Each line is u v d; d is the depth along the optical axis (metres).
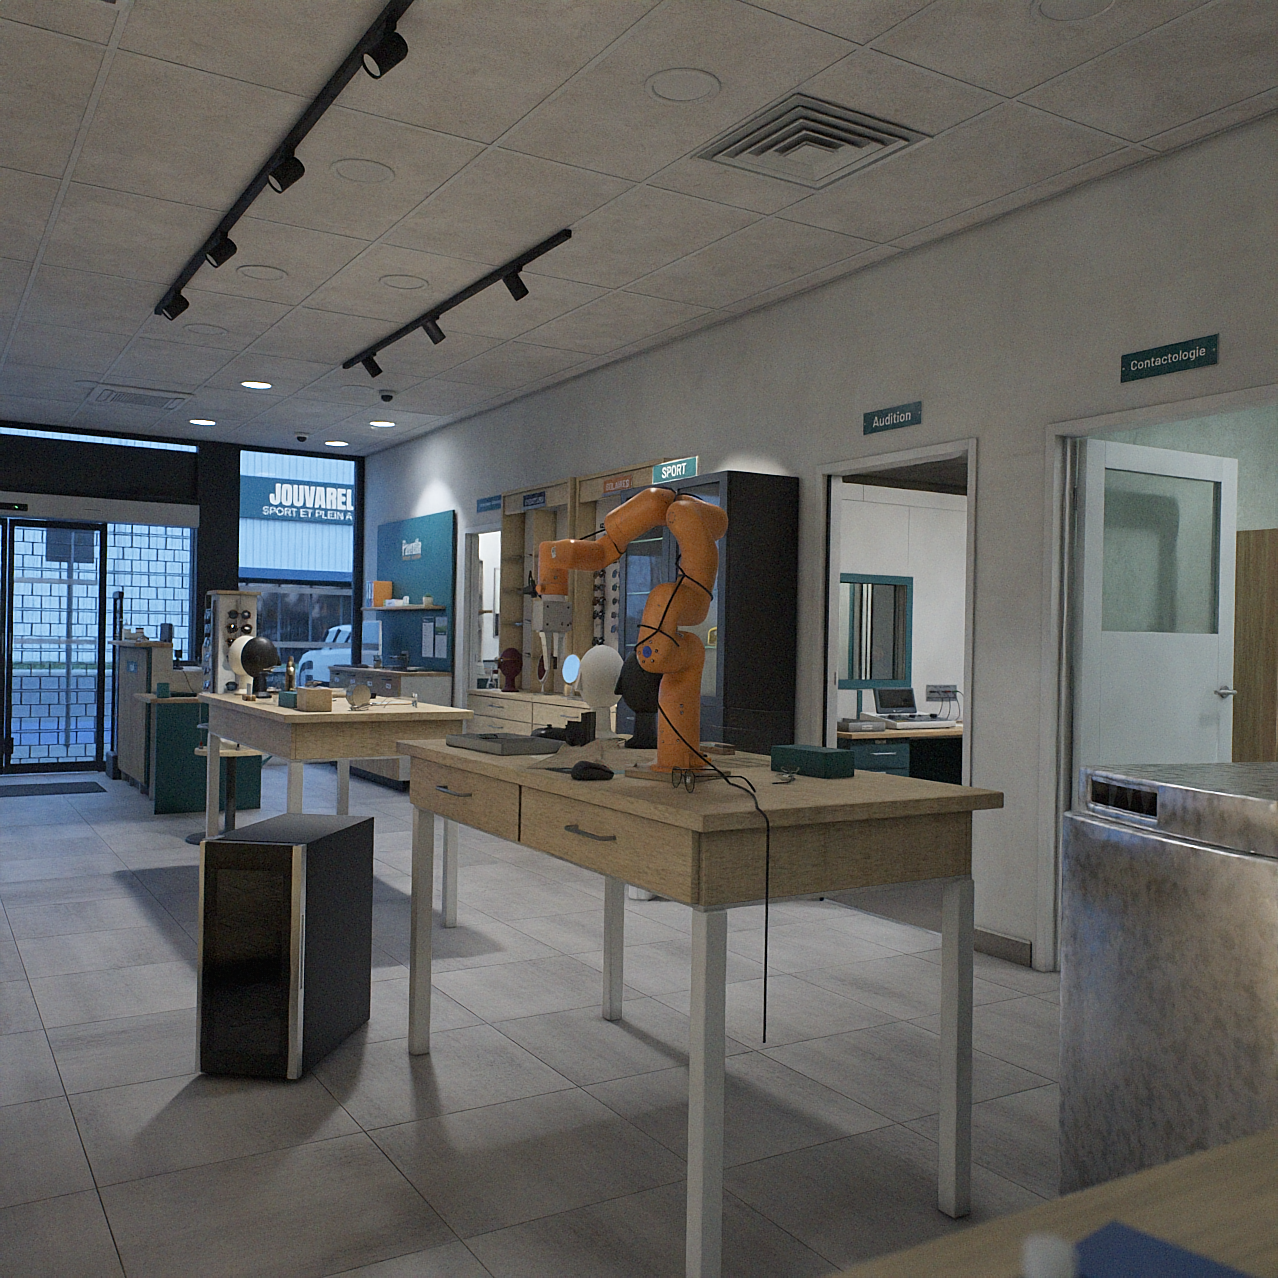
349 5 3.202
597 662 3.576
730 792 2.428
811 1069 3.372
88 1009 3.798
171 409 8.916
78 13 3.281
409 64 3.521
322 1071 3.290
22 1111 2.996
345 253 5.269
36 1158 2.733
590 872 6.130
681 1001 3.977
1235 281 3.843
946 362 4.905
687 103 3.719
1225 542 4.840
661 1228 2.451
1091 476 4.452
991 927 4.658
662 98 3.692
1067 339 4.394
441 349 6.993
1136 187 4.159
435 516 9.606
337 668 10.327
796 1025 3.753
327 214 4.786
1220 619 4.830
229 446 10.592
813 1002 3.995
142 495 10.509
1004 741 4.615
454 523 9.311
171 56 3.508
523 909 5.272
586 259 5.283
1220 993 1.957
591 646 7.336
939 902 5.580
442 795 3.218
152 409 9.091
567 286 5.693
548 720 6.981
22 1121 2.936
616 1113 3.038
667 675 2.681
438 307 6.051
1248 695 5.052
